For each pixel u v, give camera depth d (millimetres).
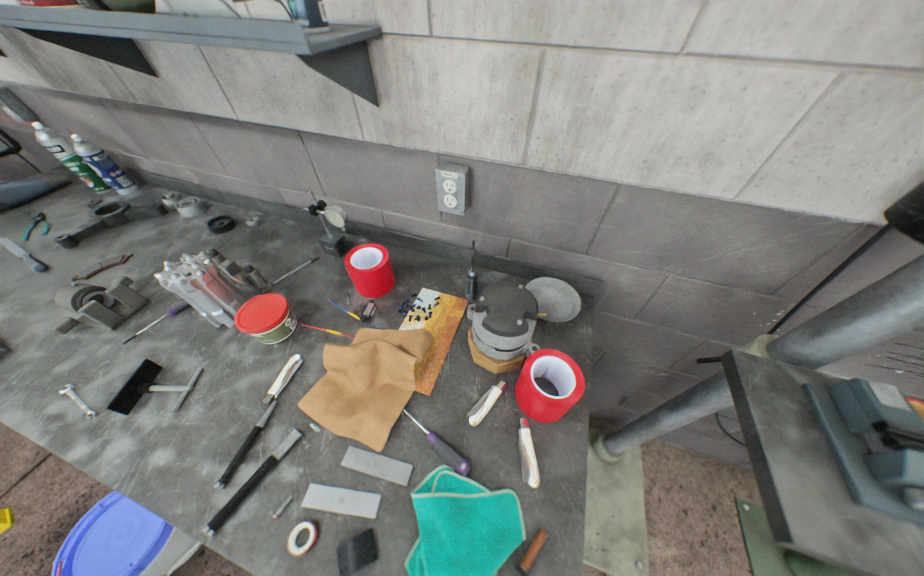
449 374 621
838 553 341
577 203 613
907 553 341
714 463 1280
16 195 1013
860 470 387
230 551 431
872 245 490
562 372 555
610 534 1083
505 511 458
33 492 1189
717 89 413
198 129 840
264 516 458
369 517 455
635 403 1156
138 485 484
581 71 449
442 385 604
